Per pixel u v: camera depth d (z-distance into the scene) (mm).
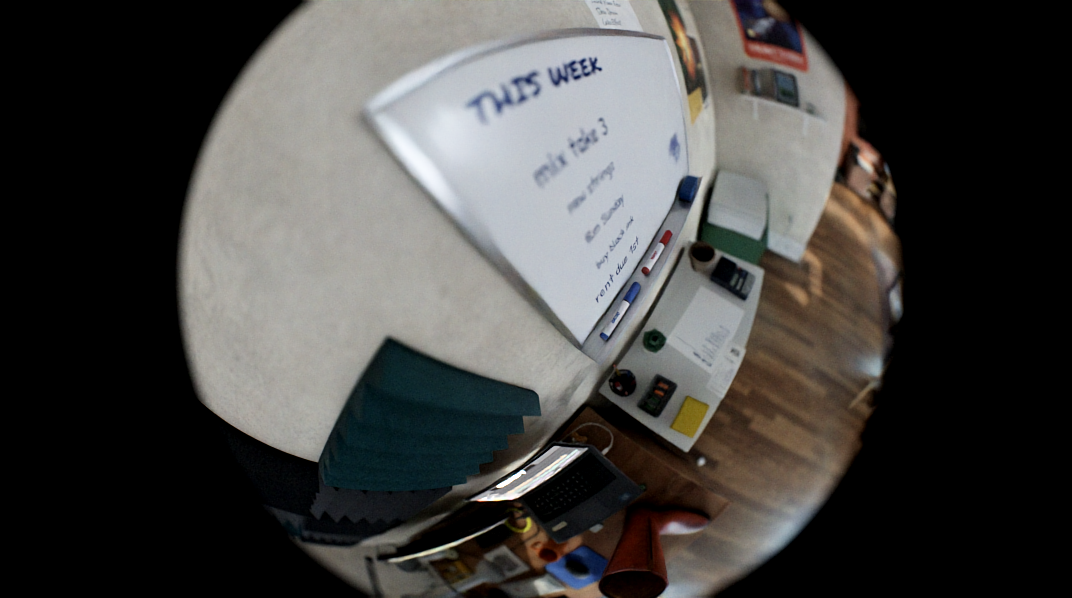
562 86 153
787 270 917
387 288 141
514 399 281
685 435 408
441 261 167
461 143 128
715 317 569
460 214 148
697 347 552
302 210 74
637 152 280
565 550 265
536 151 171
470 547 323
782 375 628
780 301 872
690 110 437
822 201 418
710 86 635
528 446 516
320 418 105
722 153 977
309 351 97
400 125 94
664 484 347
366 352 140
